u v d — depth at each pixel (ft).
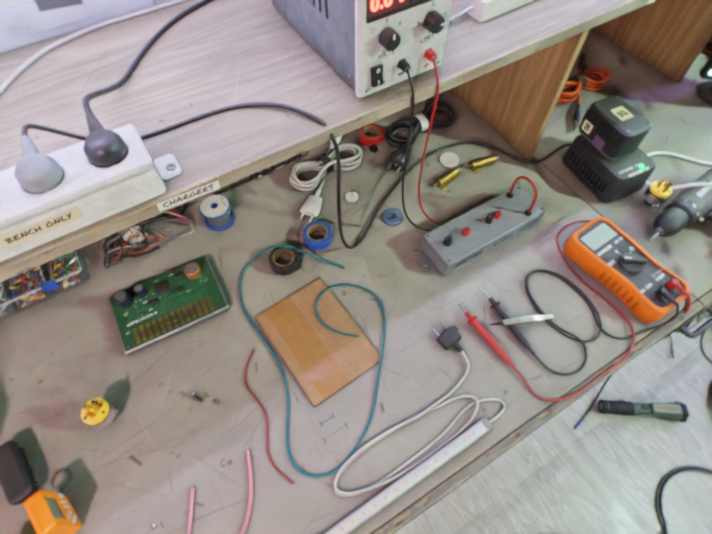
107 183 1.463
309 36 1.996
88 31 2.134
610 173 2.685
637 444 4.557
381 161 3.037
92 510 1.963
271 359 2.315
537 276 2.559
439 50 1.884
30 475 1.976
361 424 2.142
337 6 1.665
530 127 2.875
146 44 2.050
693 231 2.713
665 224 2.572
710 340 5.133
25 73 1.983
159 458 2.071
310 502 1.972
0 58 2.041
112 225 1.564
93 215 1.525
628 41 3.605
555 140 3.127
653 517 4.220
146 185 1.549
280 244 2.689
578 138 2.829
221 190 2.888
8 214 1.381
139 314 2.398
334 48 1.839
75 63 2.017
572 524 4.196
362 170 2.996
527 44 2.062
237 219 2.790
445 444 2.081
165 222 2.783
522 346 2.340
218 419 2.160
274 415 2.168
